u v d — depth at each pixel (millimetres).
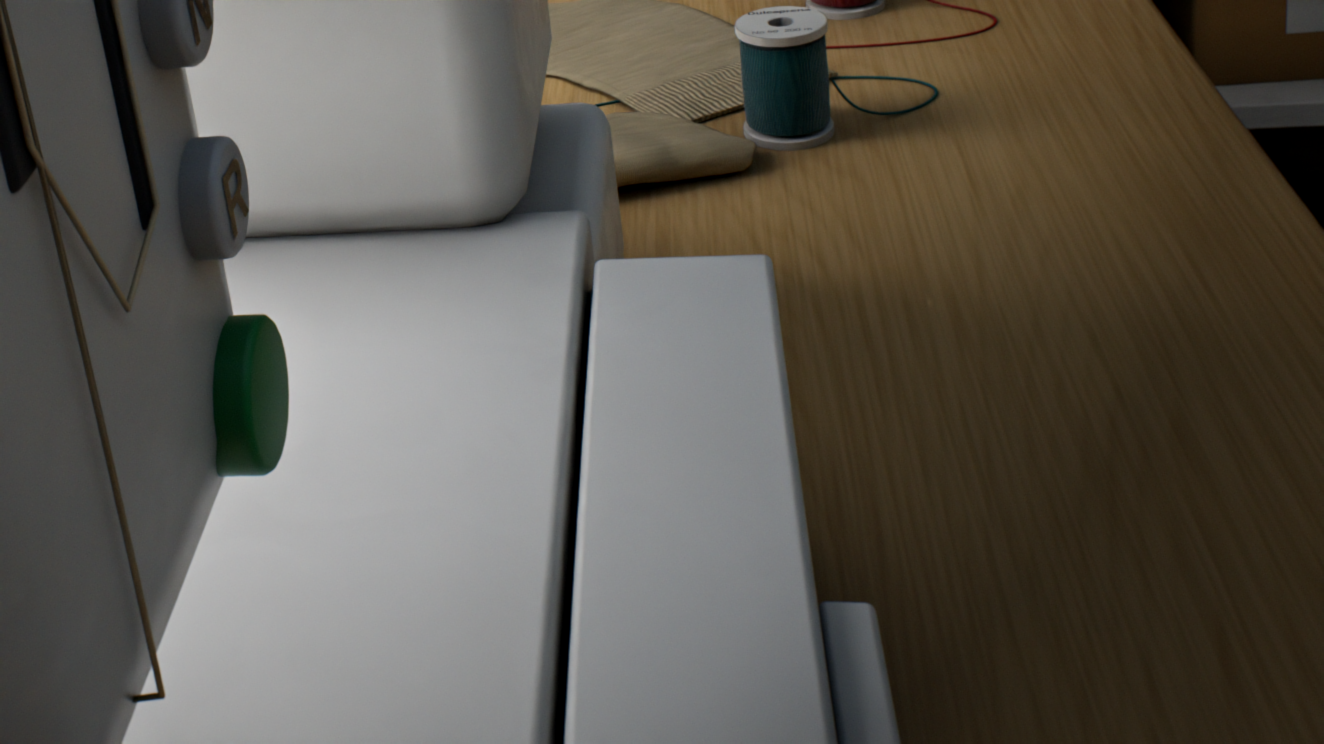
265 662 291
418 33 399
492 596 297
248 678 288
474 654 285
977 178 569
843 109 631
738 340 359
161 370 164
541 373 357
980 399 458
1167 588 388
